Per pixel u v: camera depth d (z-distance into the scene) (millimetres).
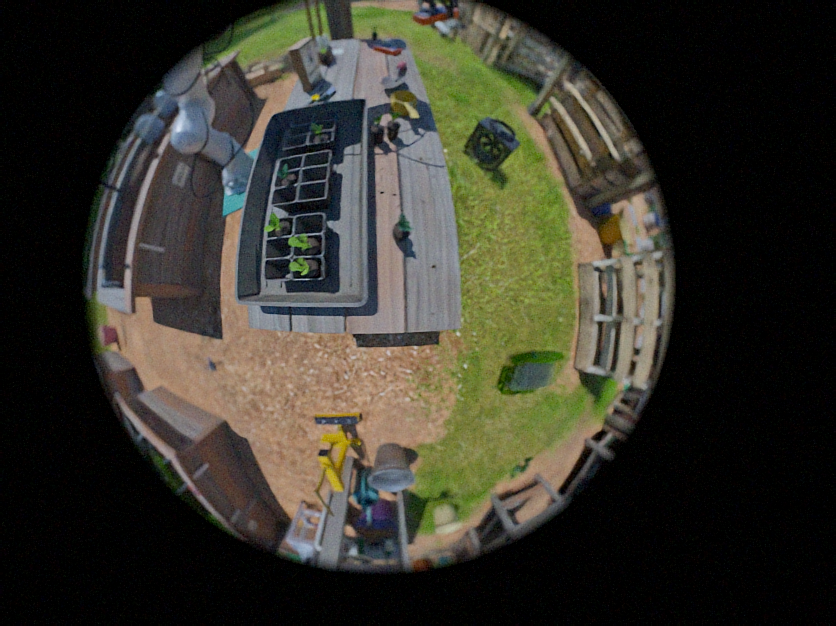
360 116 355
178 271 755
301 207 327
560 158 999
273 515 768
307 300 292
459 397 914
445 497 832
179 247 754
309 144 299
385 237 346
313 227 340
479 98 1045
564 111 654
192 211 828
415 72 387
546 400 895
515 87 1105
